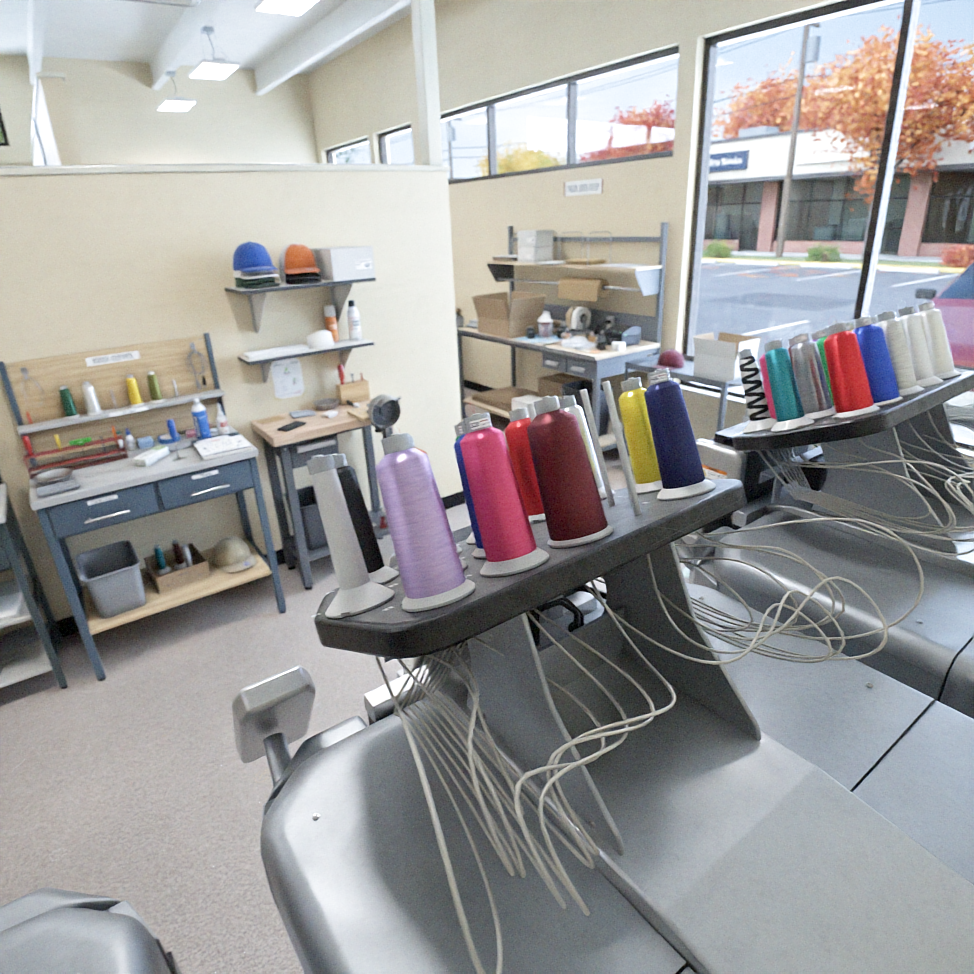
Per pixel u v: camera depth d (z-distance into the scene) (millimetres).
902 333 1031
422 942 489
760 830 543
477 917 506
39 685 2692
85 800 2122
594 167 4854
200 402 3043
